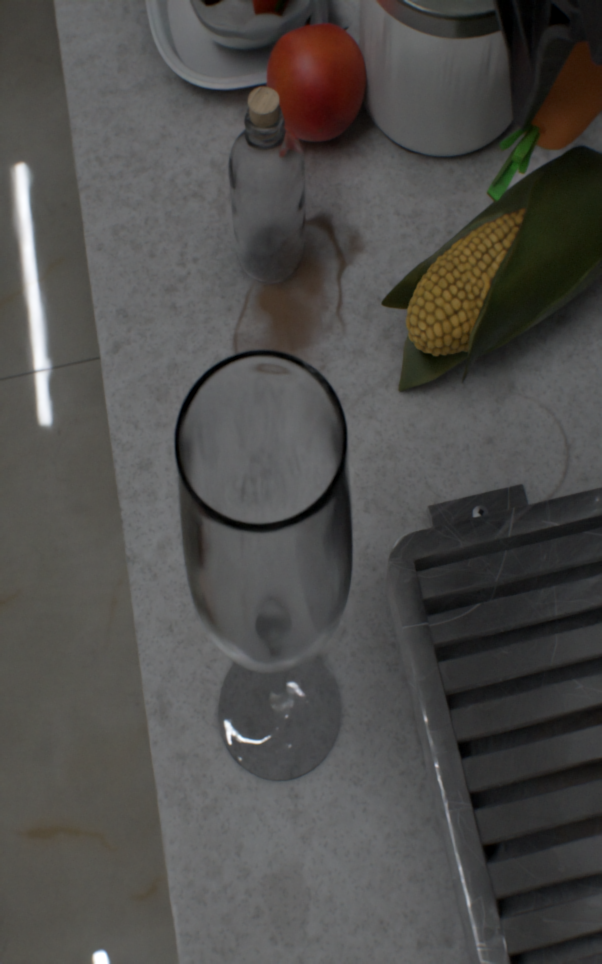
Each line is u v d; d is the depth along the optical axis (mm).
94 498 1566
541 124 524
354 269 622
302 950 480
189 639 538
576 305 608
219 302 616
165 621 542
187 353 603
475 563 520
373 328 606
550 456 572
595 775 502
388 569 521
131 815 1389
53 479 1580
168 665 533
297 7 646
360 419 584
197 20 696
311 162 653
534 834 492
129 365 601
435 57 588
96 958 1323
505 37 503
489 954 449
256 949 481
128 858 1368
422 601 511
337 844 497
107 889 1354
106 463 1588
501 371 593
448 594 515
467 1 665
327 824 501
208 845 499
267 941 482
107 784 1405
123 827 1383
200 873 494
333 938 482
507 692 518
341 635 537
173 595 547
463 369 594
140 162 657
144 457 578
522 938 454
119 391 595
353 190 644
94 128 668
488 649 527
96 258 630
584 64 513
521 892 463
